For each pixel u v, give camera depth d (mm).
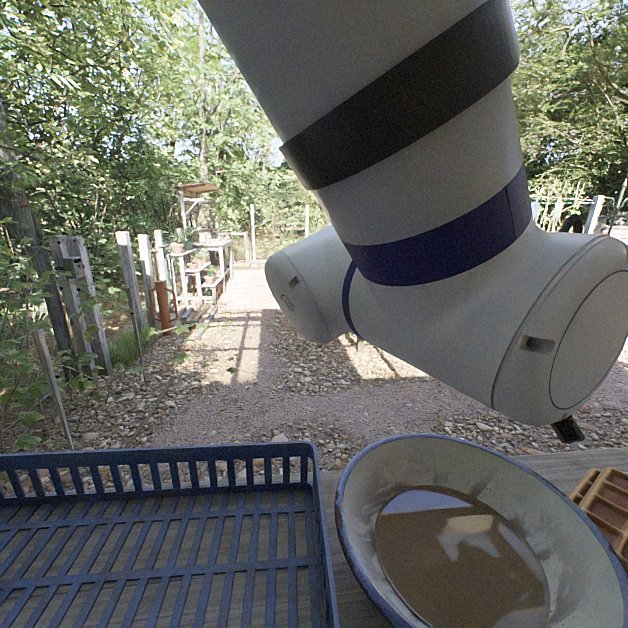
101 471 1492
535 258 128
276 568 343
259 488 434
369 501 379
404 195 112
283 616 303
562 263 119
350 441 1747
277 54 94
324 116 99
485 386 139
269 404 2050
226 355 2808
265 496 433
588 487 424
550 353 121
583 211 10324
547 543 333
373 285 163
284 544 370
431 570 317
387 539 346
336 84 93
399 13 82
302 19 85
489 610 285
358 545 313
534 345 126
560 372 131
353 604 313
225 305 4300
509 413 141
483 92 94
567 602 283
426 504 390
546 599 294
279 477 465
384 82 89
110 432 1789
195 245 4855
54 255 1966
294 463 1576
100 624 293
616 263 125
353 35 85
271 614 302
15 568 340
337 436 1778
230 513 404
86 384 2009
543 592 299
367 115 95
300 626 296
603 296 129
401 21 83
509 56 96
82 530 382
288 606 309
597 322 134
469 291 137
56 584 324
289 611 305
